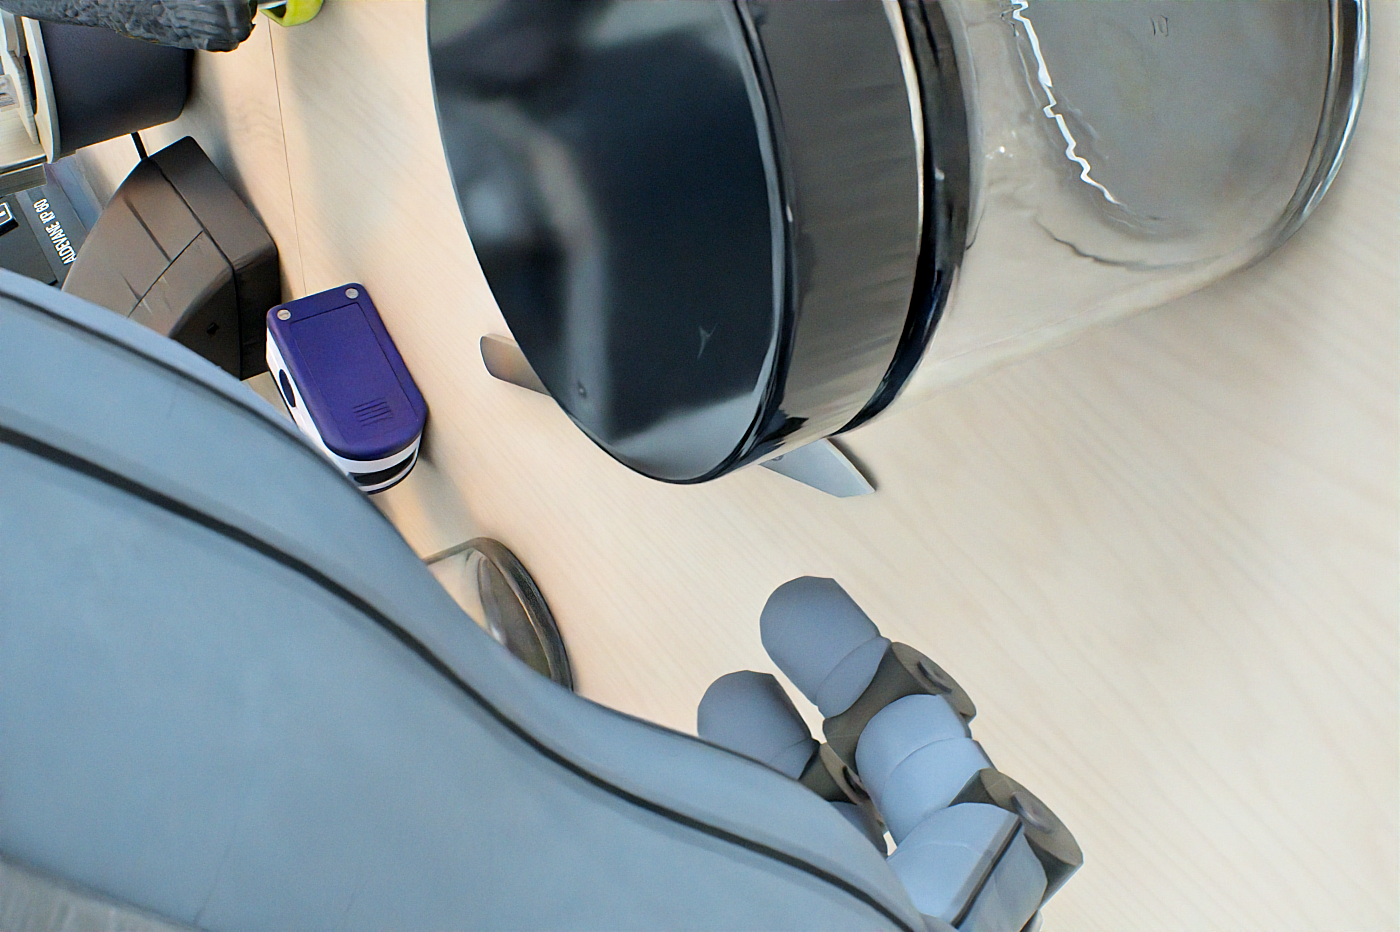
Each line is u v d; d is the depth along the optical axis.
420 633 0.057
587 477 0.324
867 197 0.096
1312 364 0.146
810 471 0.236
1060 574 0.194
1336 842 0.165
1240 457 0.159
